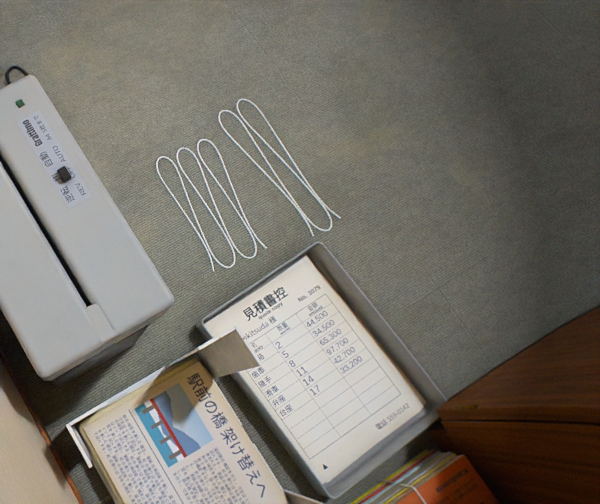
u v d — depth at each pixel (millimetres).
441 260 980
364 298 919
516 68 1060
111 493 898
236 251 988
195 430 862
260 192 1012
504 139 1029
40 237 629
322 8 1093
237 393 935
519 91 1050
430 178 1014
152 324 962
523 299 963
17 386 881
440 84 1055
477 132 1033
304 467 875
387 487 861
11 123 658
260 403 882
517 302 962
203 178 1019
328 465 901
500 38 1075
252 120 1043
